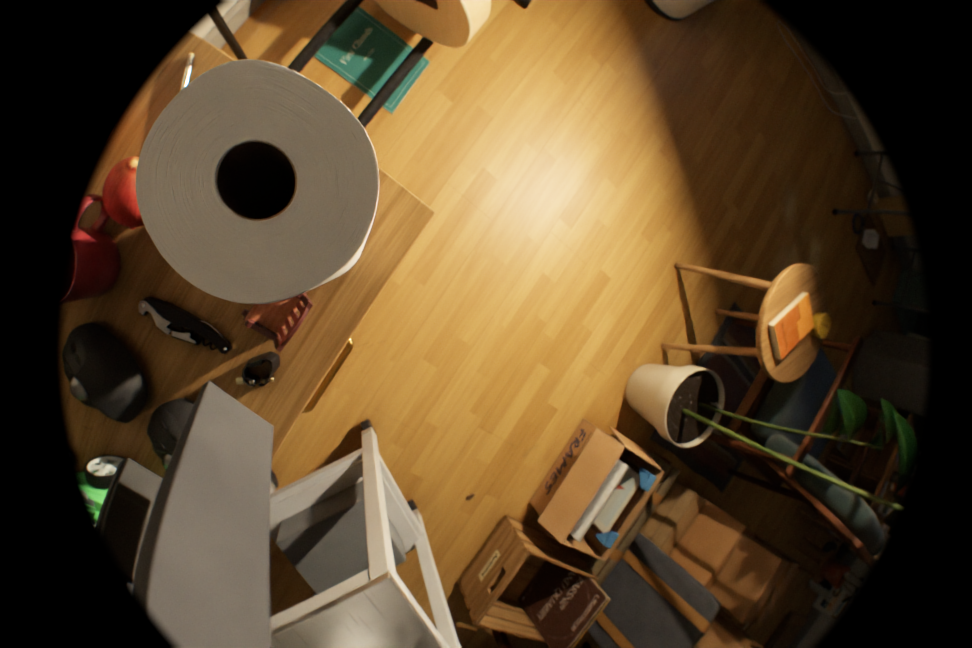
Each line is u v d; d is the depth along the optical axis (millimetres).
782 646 2886
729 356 1786
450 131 1166
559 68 1240
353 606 591
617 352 1553
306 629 570
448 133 1166
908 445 715
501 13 1137
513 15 1151
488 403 1398
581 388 1527
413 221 486
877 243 2019
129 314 392
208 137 177
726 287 1699
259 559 63
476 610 1324
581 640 1858
